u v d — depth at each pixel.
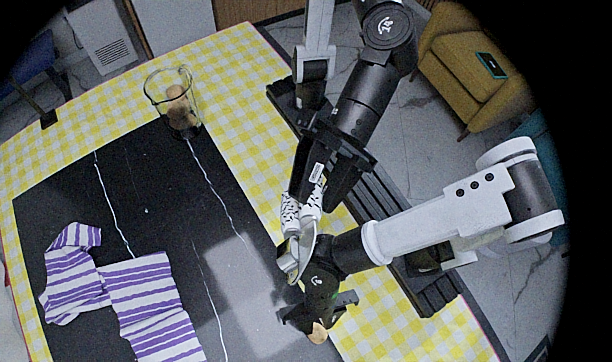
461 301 0.624
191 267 0.654
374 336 0.607
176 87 0.650
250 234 0.676
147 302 0.626
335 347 0.599
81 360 0.592
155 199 0.706
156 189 0.714
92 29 1.444
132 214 0.695
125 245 0.671
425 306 0.584
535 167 0.209
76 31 1.395
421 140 1.596
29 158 0.758
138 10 1.357
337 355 0.594
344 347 0.601
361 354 0.596
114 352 0.599
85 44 1.503
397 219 0.302
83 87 1.763
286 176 0.724
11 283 0.647
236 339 0.606
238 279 0.644
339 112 0.305
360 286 0.639
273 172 0.727
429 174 1.529
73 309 0.608
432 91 1.713
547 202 0.199
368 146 1.583
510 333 1.265
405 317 0.617
